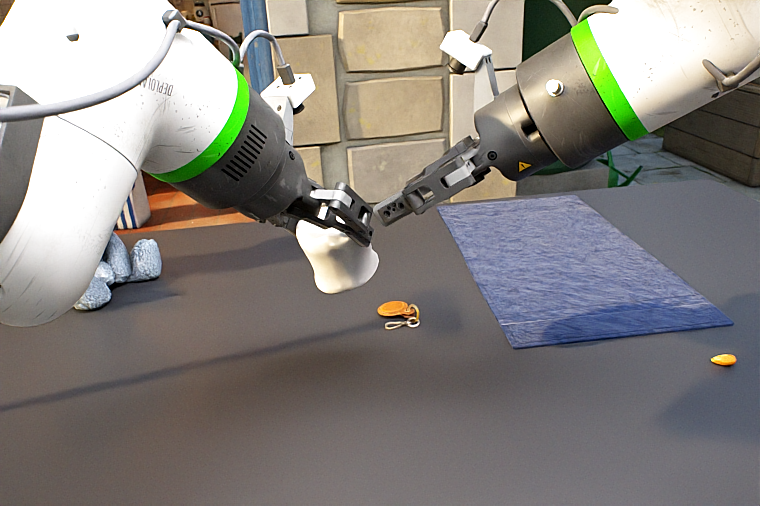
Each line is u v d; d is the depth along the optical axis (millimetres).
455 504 555
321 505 562
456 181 480
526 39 2546
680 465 581
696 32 391
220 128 409
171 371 774
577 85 438
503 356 766
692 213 1169
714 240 1050
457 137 2031
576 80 438
